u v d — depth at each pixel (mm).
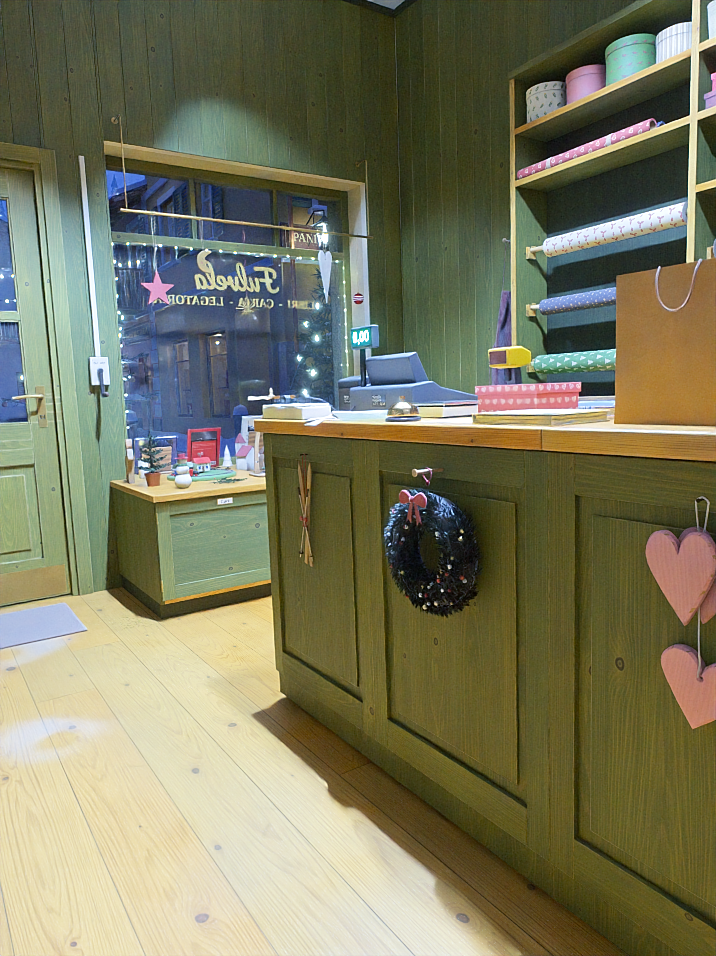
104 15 3349
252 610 3153
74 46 3288
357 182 4248
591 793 1177
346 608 1807
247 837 1532
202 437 3925
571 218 3308
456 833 1517
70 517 3459
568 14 3225
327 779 1749
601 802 1161
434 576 1369
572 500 1142
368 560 1685
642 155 2917
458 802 1500
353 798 1663
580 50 2982
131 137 3467
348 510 1749
